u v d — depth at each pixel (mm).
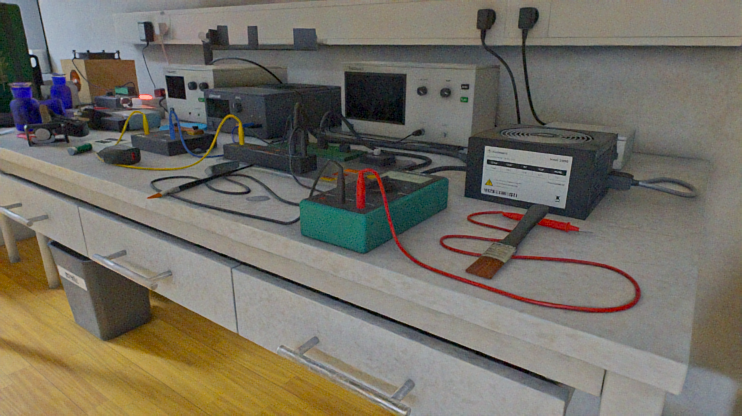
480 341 423
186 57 1734
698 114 889
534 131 675
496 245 470
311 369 494
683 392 1037
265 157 778
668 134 925
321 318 530
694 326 989
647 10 842
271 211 593
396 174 604
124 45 1949
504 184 618
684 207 622
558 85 1018
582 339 346
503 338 409
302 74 1431
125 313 1664
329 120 1182
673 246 498
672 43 833
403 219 518
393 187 533
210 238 632
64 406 1342
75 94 1561
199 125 1186
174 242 687
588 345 345
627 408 353
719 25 790
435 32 1085
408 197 520
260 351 1592
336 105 1213
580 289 406
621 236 523
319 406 1350
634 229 544
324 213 484
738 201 889
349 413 1325
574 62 988
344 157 826
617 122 971
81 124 1002
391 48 1231
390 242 502
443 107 977
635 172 798
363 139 997
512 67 1065
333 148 899
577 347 350
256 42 1106
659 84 912
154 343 1630
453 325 436
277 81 1345
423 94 984
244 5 1495
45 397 1376
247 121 1064
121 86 1586
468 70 925
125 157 804
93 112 1153
